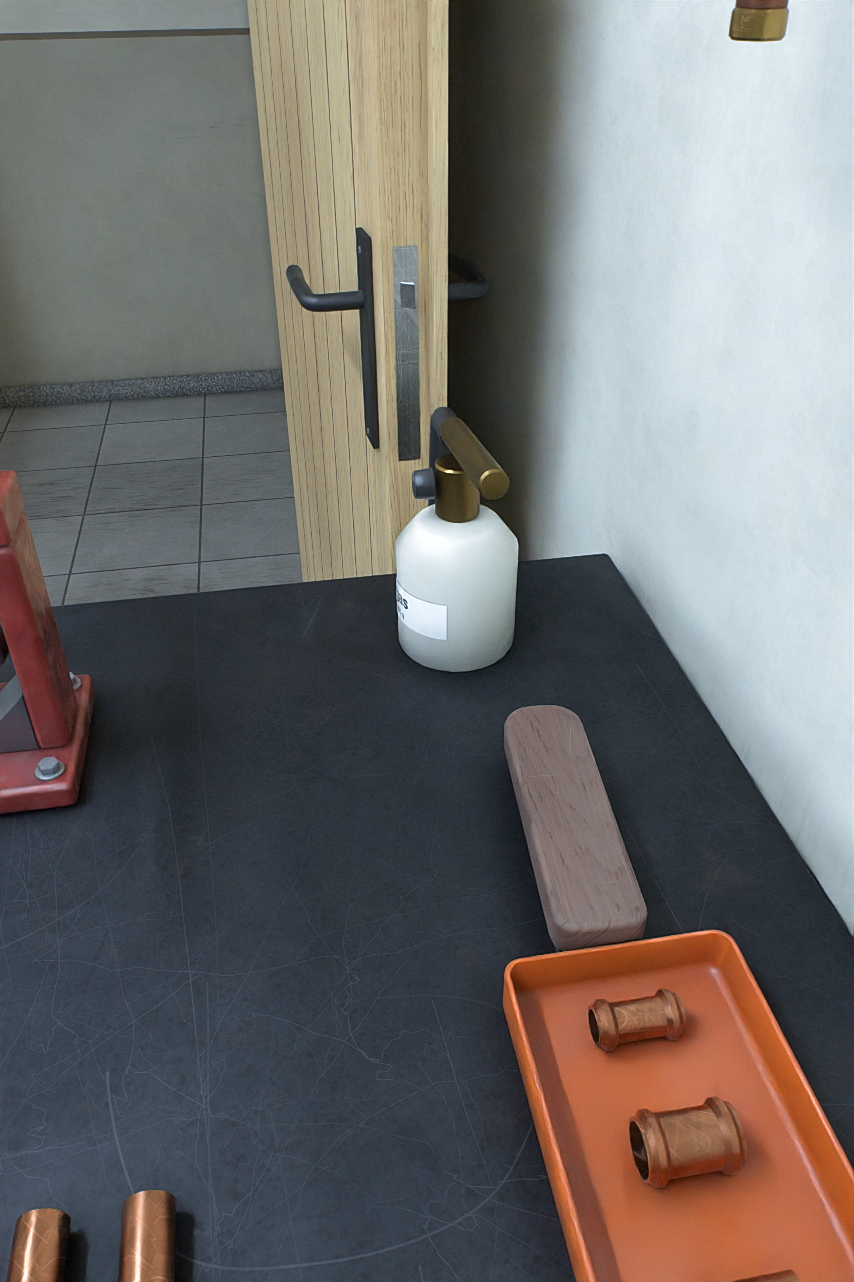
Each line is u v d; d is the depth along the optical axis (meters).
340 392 1.191
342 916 0.555
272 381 3.595
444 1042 0.491
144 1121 0.459
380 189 0.825
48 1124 0.459
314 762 0.659
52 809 0.626
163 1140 0.452
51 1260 0.394
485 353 1.344
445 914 0.555
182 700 0.715
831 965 0.525
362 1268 0.407
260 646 0.769
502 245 1.192
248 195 3.239
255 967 0.528
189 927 0.550
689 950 0.512
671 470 0.754
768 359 0.592
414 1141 0.450
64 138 3.060
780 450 0.589
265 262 3.366
